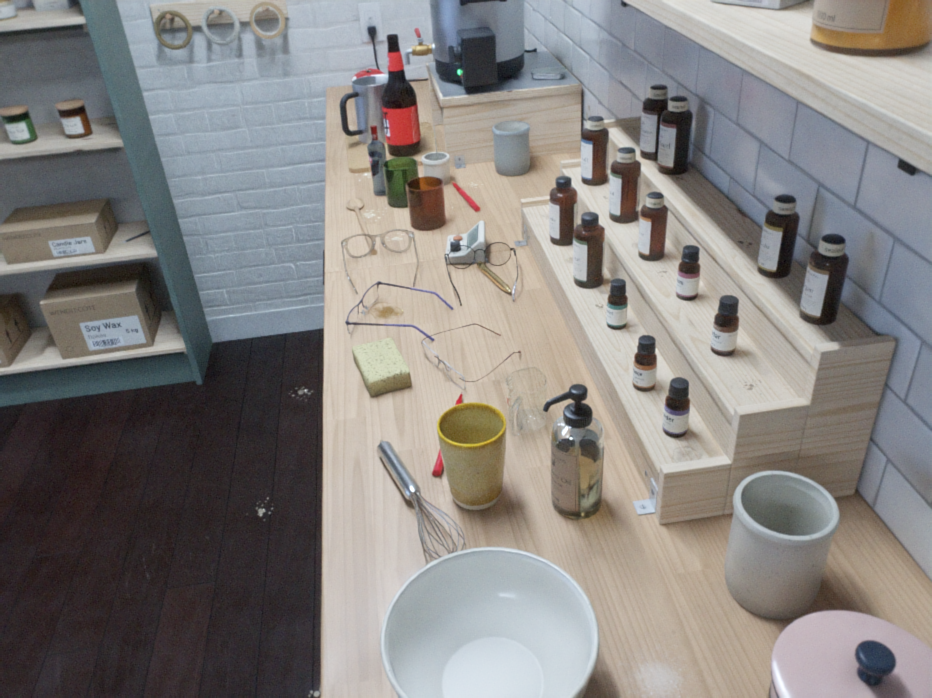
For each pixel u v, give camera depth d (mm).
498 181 1829
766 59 608
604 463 1014
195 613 1977
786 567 759
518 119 1892
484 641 798
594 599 840
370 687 770
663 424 946
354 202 1764
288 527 2203
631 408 995
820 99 543
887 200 816
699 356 961
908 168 767
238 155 2684
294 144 2692
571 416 874
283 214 2817
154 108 2565
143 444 2550
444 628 796
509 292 1383
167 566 2112
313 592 2008
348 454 1061
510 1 1828
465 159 1926
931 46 590
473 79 1815
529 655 782
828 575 846
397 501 981
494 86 1890
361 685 773
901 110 476
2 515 2316
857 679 608
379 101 2010
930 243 761
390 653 724
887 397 861
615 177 1248
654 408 992
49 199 2671
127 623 1965
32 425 2673
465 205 1726
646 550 891
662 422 969
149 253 2525
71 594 2053
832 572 849
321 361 2885
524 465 1021
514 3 1839
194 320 2807
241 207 2782
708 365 945
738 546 790
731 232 1082
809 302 871
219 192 2744
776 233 938
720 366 942
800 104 958
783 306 916
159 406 2717
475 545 913
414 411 1129
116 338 2696
